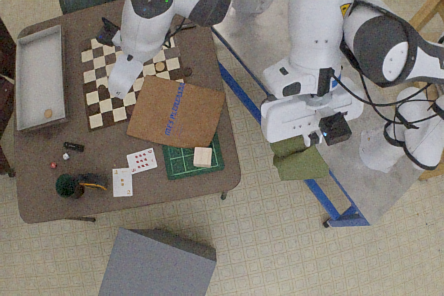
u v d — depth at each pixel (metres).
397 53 0.401
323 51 0.497
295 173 0.775
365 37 0.419
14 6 2.054
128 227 1.757
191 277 1.023
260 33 1.370
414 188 1.818
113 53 1.179
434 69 0.437
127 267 1.025
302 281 1.709
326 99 0.591
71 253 1.719
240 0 1.331
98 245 1.733
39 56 1.175
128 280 1.016
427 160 0.885
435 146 0.859
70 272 1.696
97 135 1.118
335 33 0.478
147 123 1.122
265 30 1.373
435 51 0.418
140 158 1.103
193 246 1.354
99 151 1.106
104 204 1.070
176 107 1.134
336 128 0.545
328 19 0.460
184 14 0.601
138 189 1.083
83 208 1.066
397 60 0.407
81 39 1.195
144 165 1.098
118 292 1.007
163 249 1.040
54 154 1.102
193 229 1.761
